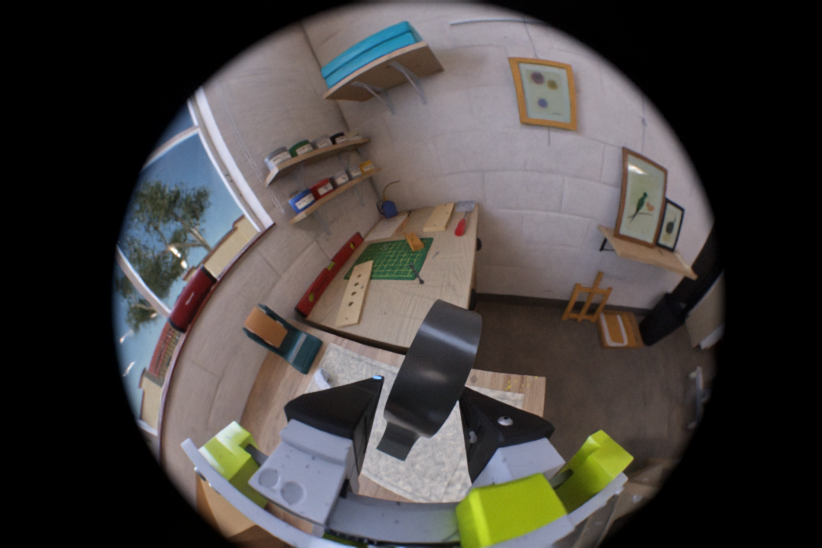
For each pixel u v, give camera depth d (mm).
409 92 332
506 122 353
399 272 492
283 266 437
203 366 180
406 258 528
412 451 168
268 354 374
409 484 136
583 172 356
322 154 375
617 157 192
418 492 126
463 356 73
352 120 462
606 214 420
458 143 499
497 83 219
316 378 246
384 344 375
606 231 439
